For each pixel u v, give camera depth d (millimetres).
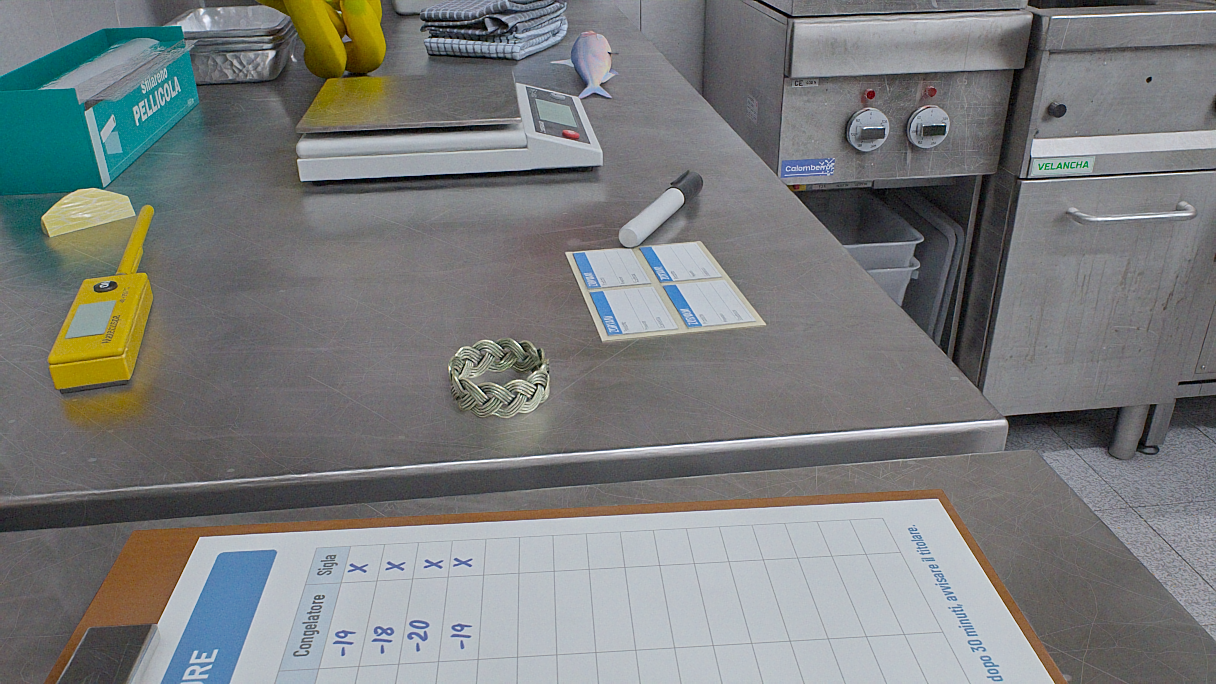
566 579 355
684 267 624
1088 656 322
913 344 527
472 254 656
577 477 441
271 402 482
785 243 665
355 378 503
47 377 509
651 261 634
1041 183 1622
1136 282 1730
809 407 469
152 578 361
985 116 1627
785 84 1564
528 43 1287
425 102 844
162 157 883
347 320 566
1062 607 343
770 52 1624
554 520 386
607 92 1092
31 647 334
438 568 362
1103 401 1839
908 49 1531
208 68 1145
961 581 350
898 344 527
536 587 351
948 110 1615
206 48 1131
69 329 511
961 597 343
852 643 324
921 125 1583
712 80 2059
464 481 435
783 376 497
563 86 1124
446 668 317
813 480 415
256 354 529
